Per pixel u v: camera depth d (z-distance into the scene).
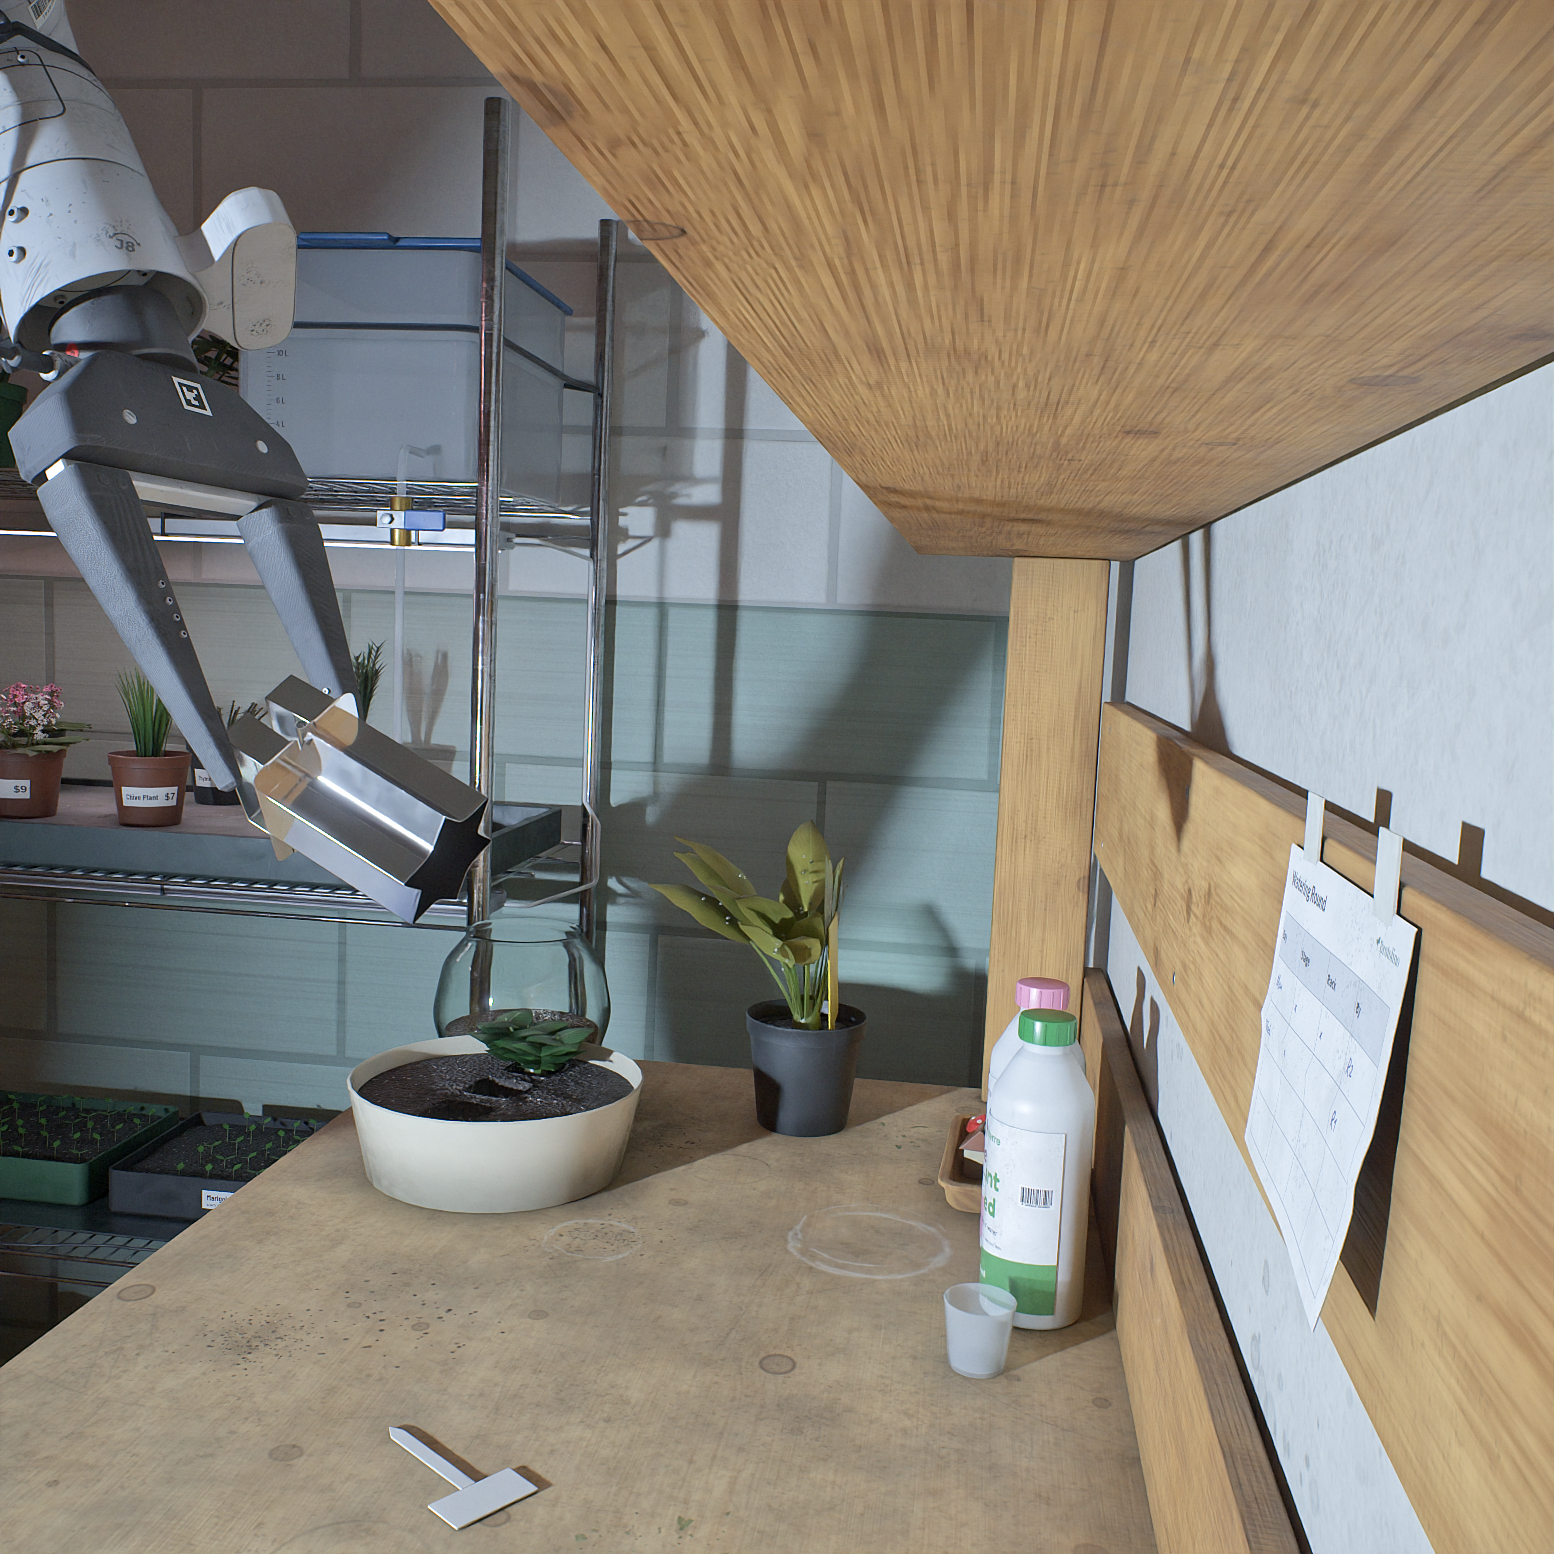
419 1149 1.096
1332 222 0.248
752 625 1.982
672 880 2.031
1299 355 0.363
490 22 0.179
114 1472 0.762
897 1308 0.983
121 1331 0.908
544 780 2.044
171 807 1.725
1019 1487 0.784
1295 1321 0.572
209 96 2.017
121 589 0.518
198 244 0.583
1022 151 0.218
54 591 2.118
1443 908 0.349
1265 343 0.351
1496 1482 0.292
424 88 1.976
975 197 0.243
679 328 1.960
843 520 1.951
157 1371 0.863
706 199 0.251
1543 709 0.355
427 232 1.993
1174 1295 0.729
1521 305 0.301
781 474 1.957
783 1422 0.837
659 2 0.171
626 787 2.028
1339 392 0.414
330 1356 0.889
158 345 0.568
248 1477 0.763
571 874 2.051
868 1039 2.014
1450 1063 0.334
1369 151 0.212
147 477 0.555
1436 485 0.452
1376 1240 0.385
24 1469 0.761
